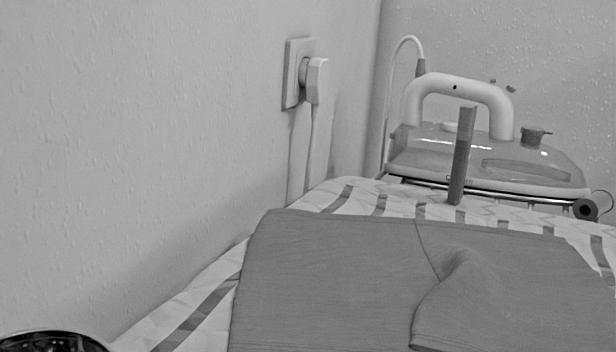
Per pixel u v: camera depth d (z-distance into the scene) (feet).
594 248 2.227
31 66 1.272
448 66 3.548
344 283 1.781
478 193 2.766
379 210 2.419
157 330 1.487
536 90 3.406
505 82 3.455
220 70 1.998
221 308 1.625
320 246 2.003
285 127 2.591
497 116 2.774
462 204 2.574
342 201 2.477
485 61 3.467
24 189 1.314
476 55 3.477
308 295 1.697
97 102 1.478
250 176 2.356
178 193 1.894
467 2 3.427
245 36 2.116
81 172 1.470
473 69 3.502
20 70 1.248
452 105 3.594
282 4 2.347
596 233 2.381
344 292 1.730
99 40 1.447
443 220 2.372
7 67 1.216
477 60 3.482
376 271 1.870
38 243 1.380
